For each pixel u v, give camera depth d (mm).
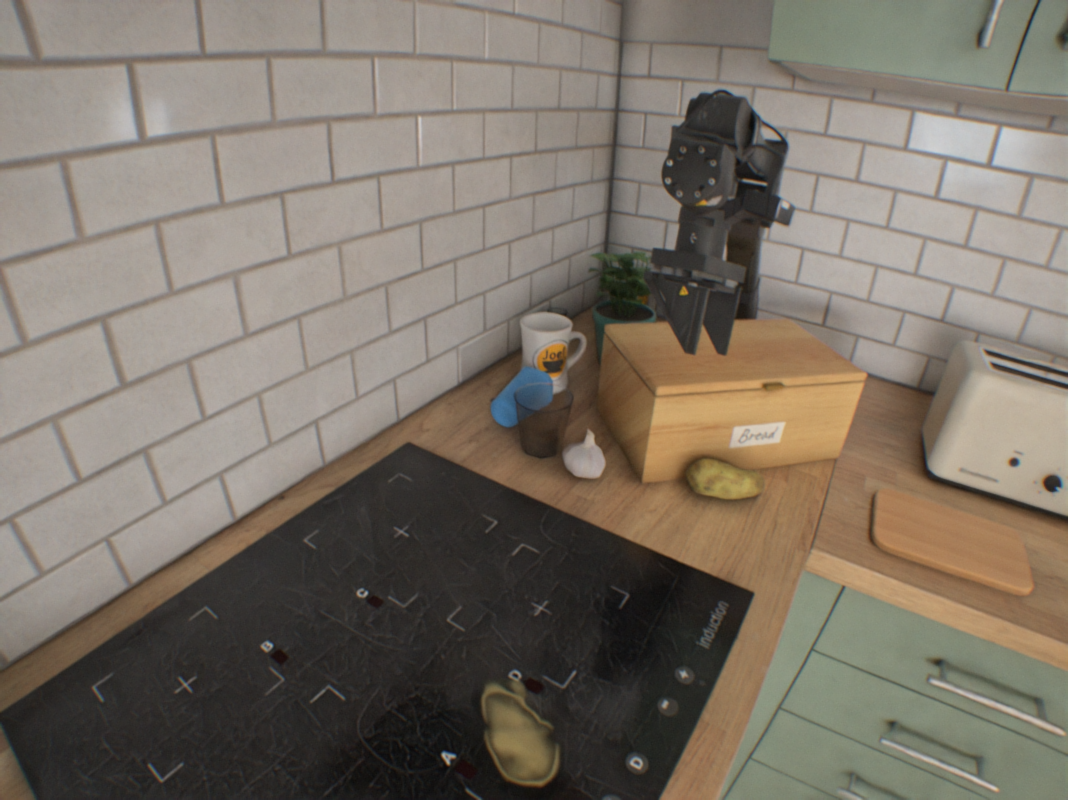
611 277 985
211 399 604
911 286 986
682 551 667
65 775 384
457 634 552
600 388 926
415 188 769
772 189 552
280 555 633
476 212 897
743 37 971
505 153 909
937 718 666
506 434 878
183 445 589
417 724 465
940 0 552
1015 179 808
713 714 480
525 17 836
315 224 651
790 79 956
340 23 577
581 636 554
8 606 454
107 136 424
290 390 698
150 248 494
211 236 545
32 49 356
